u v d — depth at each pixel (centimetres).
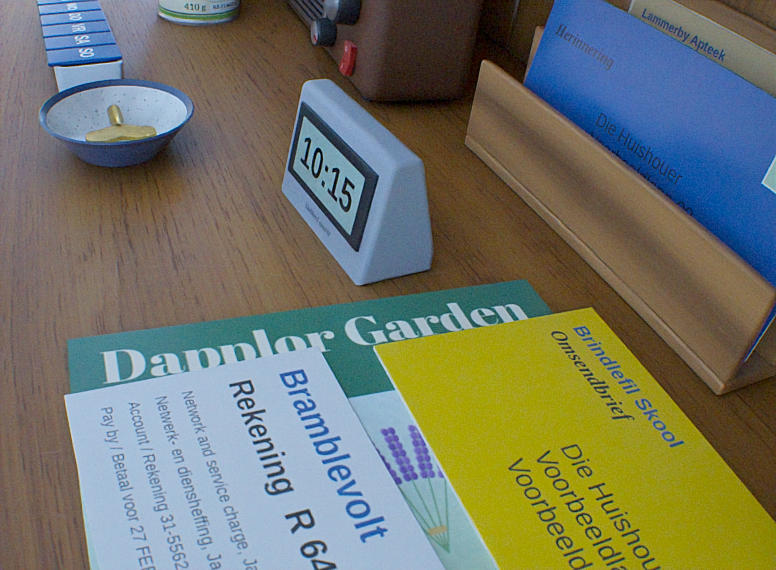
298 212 38.5
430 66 49.1
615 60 38.3
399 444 26.3
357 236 33.4
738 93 31.6
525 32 61.6
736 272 29.2
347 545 22.4
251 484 23.7
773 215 30.4
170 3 59.2
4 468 23.3
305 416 26.5
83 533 21.9
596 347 31.8
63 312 30.0
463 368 29.6
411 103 52.0
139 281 32.3
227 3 60.3
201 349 28.8
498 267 37.0
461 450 26.1
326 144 34.8
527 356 30.7
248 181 40.4
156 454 24.1
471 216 40.6
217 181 40.0
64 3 54.6
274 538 22.2
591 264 38.0
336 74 54.6
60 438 24.8
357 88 50.3
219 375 27.5
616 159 35.2
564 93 42.0
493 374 29.5
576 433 27.5
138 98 43.5
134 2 63.9
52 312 29.9
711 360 31.2
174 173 40.1
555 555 22.9
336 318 31.4
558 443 27.0
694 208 34.3
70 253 33.2
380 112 50.0
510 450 26.4
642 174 37.1
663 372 32.1
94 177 38.8
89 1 55.4
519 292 34.7
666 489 25.7
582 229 38.2
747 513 25.1
